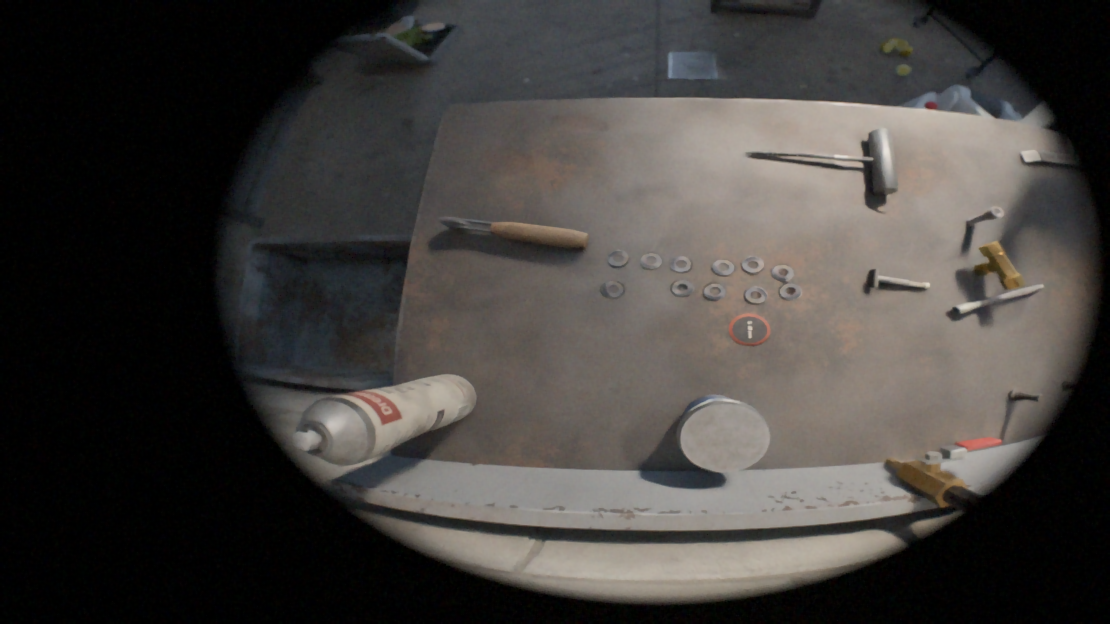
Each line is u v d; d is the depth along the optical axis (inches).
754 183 17.81
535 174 17.93
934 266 16.77
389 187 55.39
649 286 16.55
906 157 18.20
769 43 62.44
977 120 18.90
